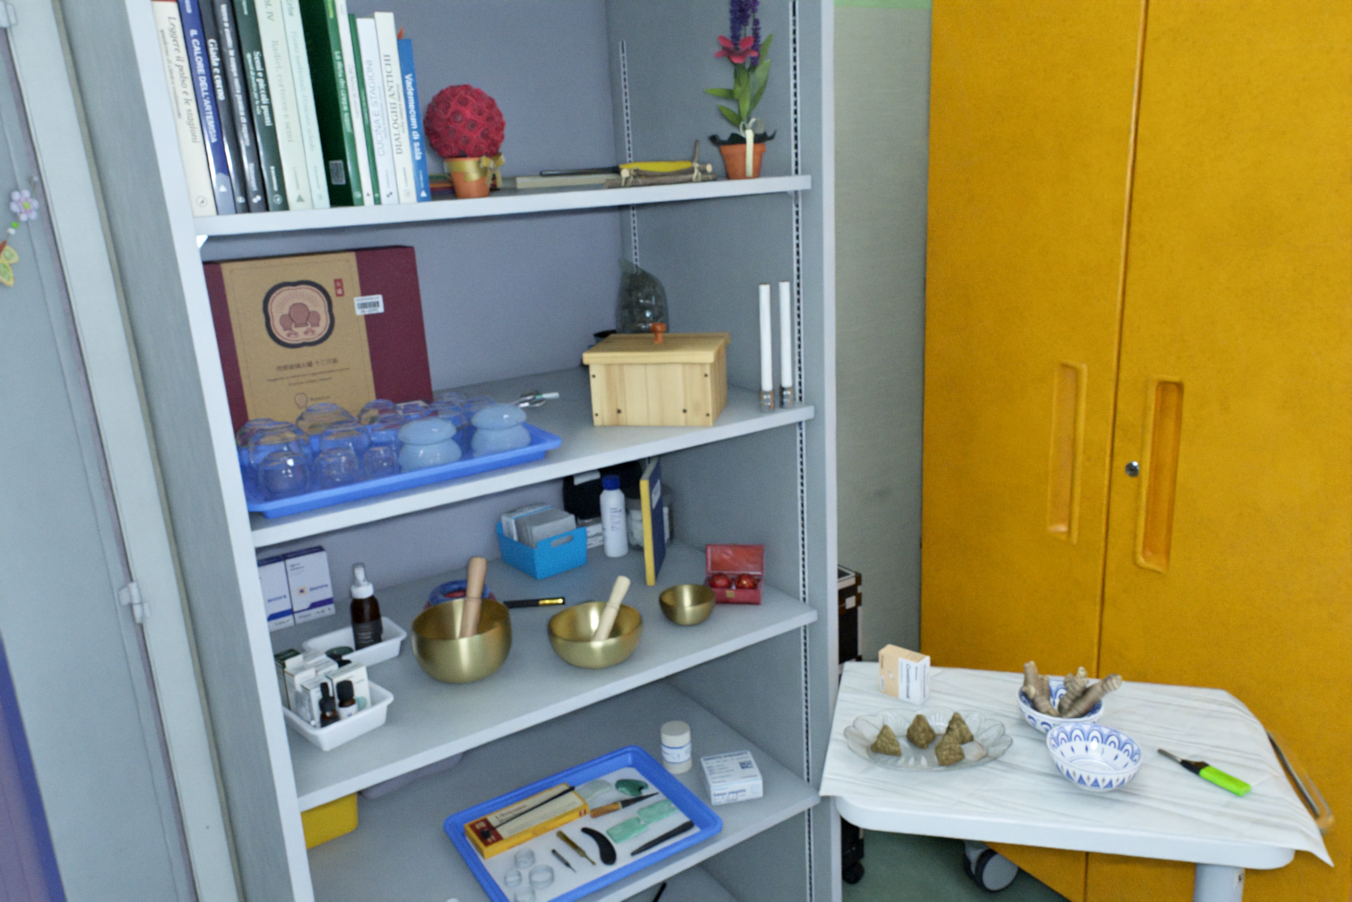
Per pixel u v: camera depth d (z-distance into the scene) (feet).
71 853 5.335
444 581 6.461
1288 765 4.613
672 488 6.896
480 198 4.252
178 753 5.896
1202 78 5.185
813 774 6.159
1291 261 5.001
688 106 5.893
